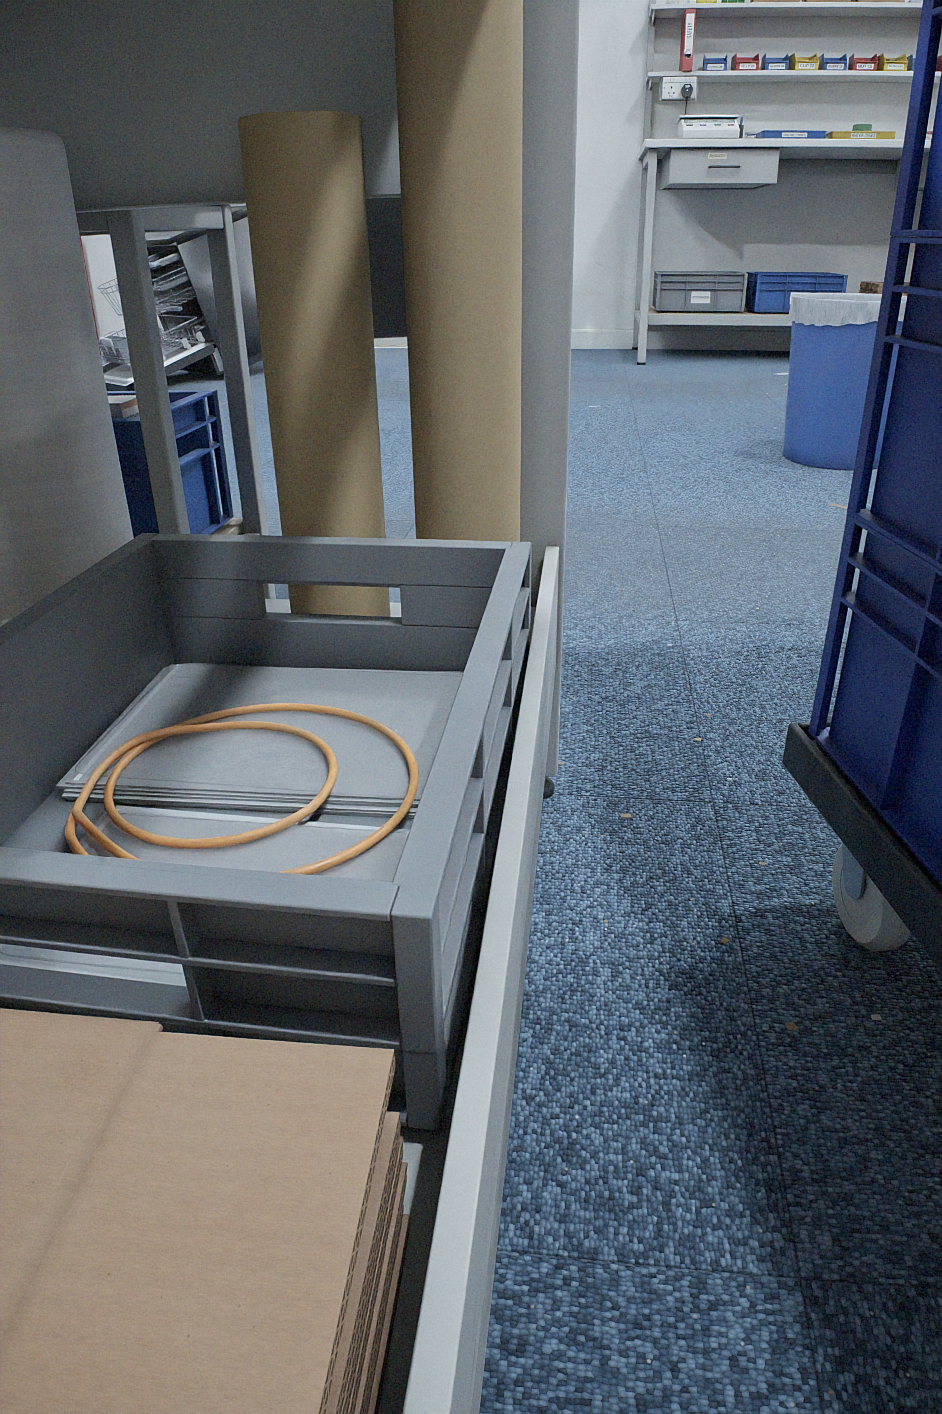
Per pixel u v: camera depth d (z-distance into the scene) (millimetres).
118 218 792
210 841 478
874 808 653
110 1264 218
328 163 603
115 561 622
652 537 1752
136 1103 261
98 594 596
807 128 4020
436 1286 244
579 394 3295
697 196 4215
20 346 649
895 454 611
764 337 4460
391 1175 281
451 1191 270
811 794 726
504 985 347
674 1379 461
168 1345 200
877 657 656
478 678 448
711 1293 501
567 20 633
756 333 4456
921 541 589
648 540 1735
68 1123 254
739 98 4000
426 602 657
